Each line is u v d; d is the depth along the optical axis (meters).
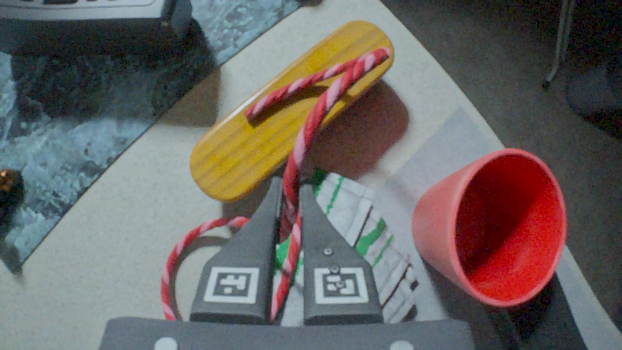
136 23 0.220
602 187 1.437
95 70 0.270
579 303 0.332
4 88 0.253
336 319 0.092
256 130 0.243
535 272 0.229
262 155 0.243
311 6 0.306
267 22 0.296
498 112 1.348
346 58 0.257
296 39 0.301
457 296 0.306
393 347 0.075
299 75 0.251
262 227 0.128
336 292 0.098
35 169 0.255
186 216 0.276
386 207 0.301
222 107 0.287
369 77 0.259
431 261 0.260
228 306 0.093
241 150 0.241
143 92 0.276
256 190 0.286
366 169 0.302
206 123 0.284
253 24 0.294
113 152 0.268
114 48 0.259
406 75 0.314
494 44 1.377
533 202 0.249
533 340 0.271
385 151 0.305
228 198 0.237
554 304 0.277
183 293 0.271
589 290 0.336
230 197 0.237
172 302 0.269
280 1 0.300
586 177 1.419
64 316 0.251
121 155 0.271
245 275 0.103
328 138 0.299
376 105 0.307
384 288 0.269
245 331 0.081
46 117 0.259
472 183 0.296
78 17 0.204
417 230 0.278
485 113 1.337
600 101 1.235
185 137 0.281
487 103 1.342
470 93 1.332
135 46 0.258
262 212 0.138
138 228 0.269
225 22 0.291
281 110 0.247
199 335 0.078
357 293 0.098
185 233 0.275
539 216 0.245
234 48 0.290
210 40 0.288
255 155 0.242
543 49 1.432
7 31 0.213
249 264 0.108
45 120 0.259
